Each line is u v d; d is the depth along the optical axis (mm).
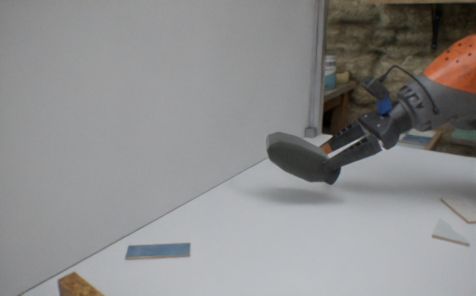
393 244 715
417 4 1921
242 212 833
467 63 763
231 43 916
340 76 2060
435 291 597
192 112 847
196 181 894
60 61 594
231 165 994
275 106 1121
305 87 1252
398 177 991
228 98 940
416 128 834
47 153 601
